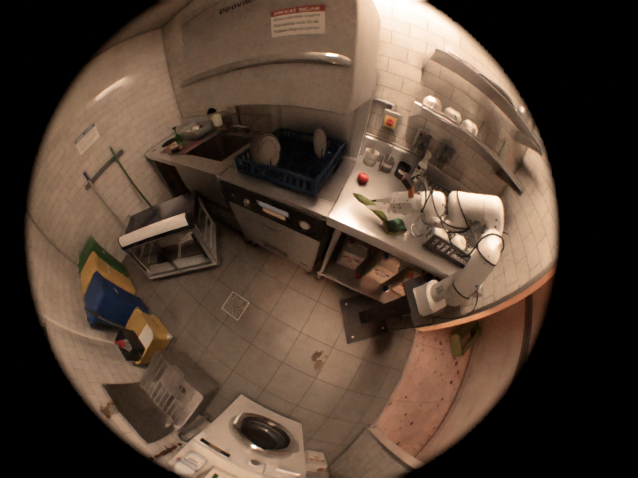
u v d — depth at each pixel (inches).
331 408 29.79
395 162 34.98
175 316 46.41
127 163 45.02
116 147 35.67
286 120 39.28
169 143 57.54
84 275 24.23
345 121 32.03
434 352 34.74
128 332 27.72
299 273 57.10
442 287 16.56
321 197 29.71
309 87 12.43
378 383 33.08
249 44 9.40
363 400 30.12
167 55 26.28
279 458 8.87
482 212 8.76
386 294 43.81
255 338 44.47
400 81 19.12
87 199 30.01
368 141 35.04
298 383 35.95
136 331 33.56
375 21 6.20
